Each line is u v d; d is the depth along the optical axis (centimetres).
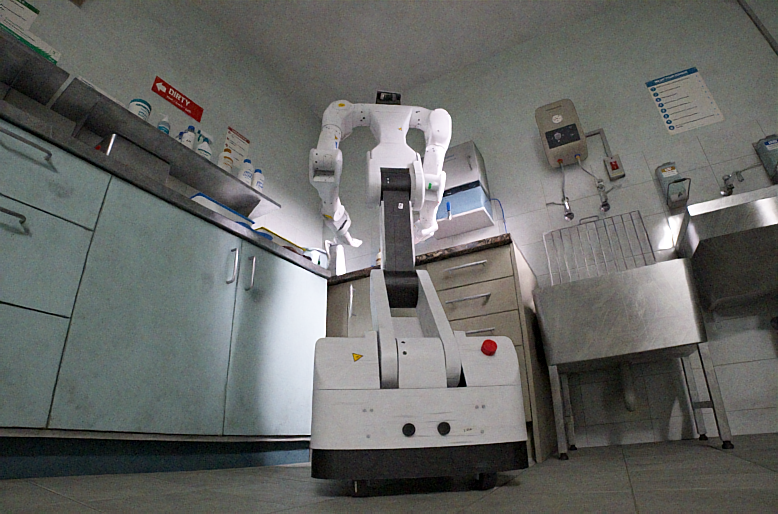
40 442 84.1
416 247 258.9
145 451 106.7
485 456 84.1
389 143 162.0
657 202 188.4
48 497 63.6
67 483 78.0
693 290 124.4
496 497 76.4
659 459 103.5
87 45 165.9
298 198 292.3
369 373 91.4
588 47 239.7
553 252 210.6
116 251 107.4
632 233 190.8
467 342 100.7
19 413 77.3
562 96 238.8
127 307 107.0
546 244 214.2
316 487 97.0
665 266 131.0
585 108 227.6
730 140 176.6
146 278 114.4
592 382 178.8
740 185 168.5
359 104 173.8
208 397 124.0
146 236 117.2
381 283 126.0
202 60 232.2
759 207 126.8
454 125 277.2
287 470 133.1
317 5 242.6
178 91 210.9
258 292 155.1
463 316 164.3
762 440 115.8
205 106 228.4
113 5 181.1
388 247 138.7
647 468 91.1
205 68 233.4
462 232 242.6
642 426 160.6
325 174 163.3
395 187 149.4
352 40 269.9
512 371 93.8
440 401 88.2
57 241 93.0
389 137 163.8
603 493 69.2
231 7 239.4
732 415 143.3
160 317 115.8
